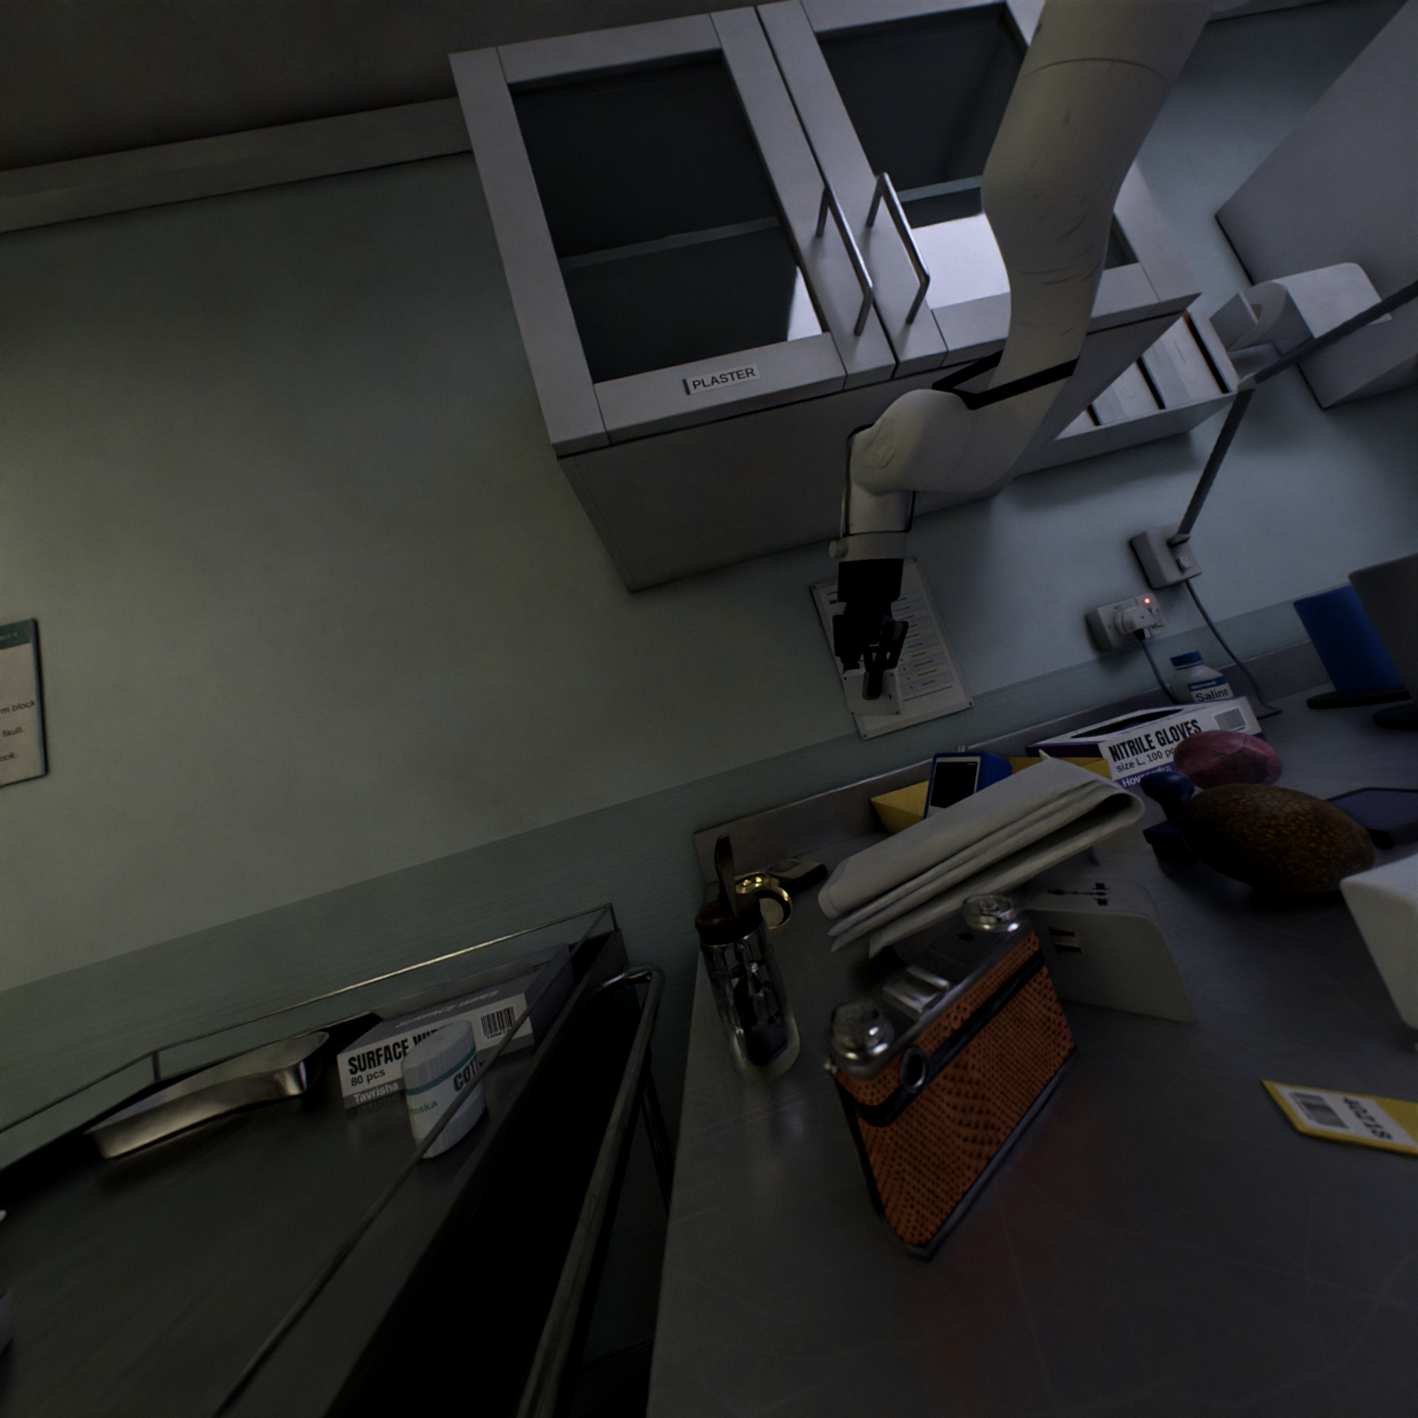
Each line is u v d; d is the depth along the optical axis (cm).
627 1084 34.7
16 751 63.7
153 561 69.5
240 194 80.7
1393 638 44.1
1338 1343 10.0
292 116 78.4
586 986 43.3
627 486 46.2
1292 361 54.2
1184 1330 10.8
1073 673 72.5
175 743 65.3
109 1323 24.2
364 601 69.8
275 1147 36.3
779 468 50.9
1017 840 23.7
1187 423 77.0
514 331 78.5
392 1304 17.9
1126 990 20.4
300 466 72.9
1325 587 76.8
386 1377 16.9
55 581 68.4
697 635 71.1
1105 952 20.8
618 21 78.7
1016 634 73.2
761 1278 14.4
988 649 72.6
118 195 77.1
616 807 66.4
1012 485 77.6
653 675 69.7
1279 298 70.5
